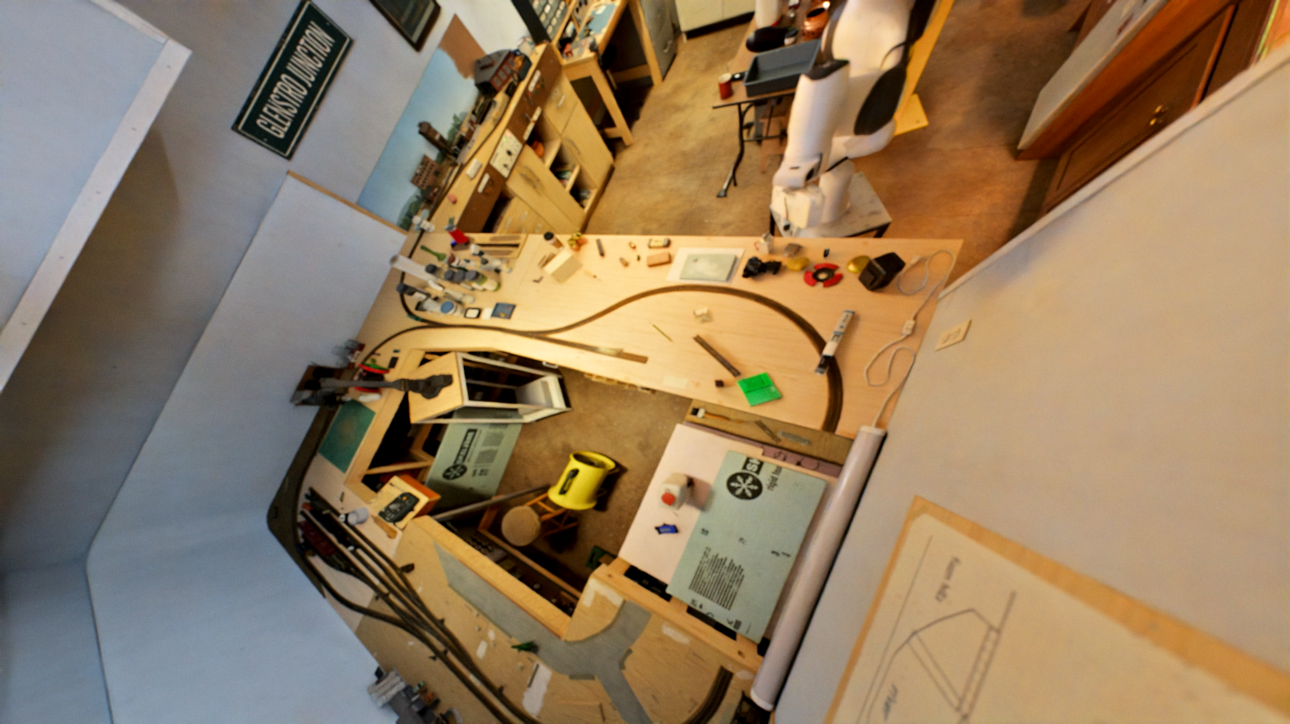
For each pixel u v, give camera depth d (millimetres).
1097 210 441
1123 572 252
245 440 1834
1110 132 1332
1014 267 580
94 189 902
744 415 1229
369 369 1750
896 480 675
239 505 1917
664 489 1037
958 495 472
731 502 1081
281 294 1741
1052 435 363
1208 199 307
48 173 849
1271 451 206
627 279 1310
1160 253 331
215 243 1506
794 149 539
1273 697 167
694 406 1317
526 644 1080
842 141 885
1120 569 255
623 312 1279
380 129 1849
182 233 1421
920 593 455
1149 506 254
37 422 1297
